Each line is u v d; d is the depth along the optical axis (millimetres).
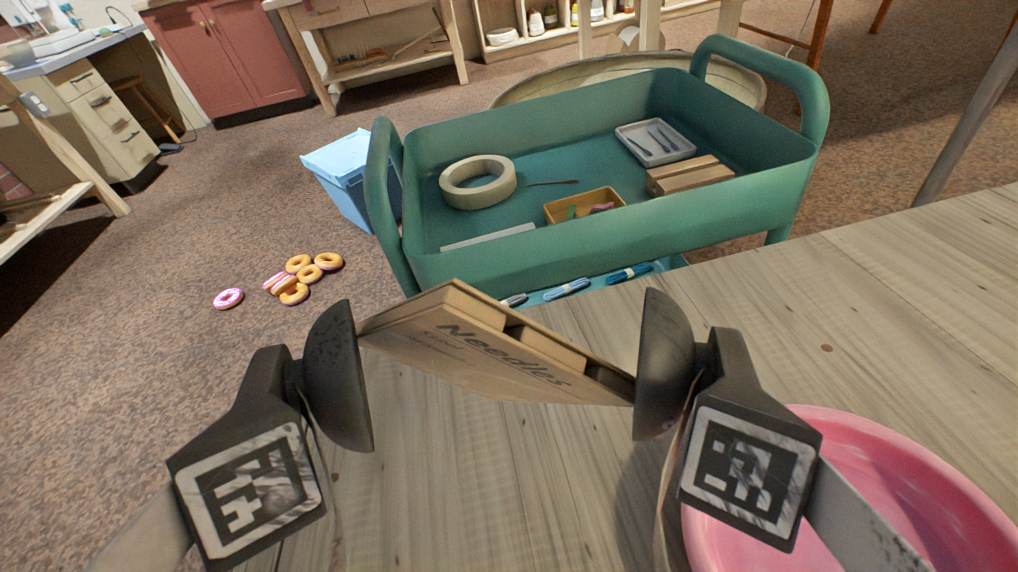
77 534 1057
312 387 93
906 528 182
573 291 809
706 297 306
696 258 1391
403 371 304
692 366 97
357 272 1655
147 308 1723
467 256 372
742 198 387
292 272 1698
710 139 550
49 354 1612
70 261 2142
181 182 2670
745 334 277
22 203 2187
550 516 218
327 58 3333
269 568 223
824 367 251
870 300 280
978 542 167
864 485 196
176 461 66
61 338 1674
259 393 81
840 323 271
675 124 618
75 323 1733
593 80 1588
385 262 1672
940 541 177
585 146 617
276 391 88
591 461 235
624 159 571
